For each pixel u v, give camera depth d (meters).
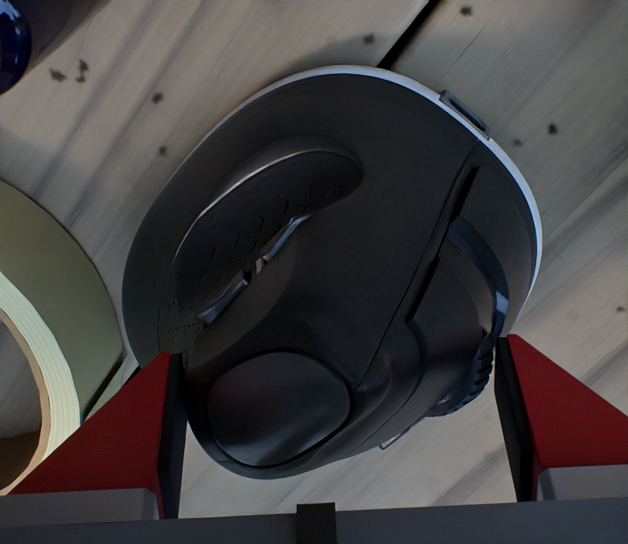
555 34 0.245
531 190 0.262
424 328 0.206
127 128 0.280
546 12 0.243
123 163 0.284
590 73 0.247
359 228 0.213
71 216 0.295
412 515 0.178
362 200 0.219
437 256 0.220
